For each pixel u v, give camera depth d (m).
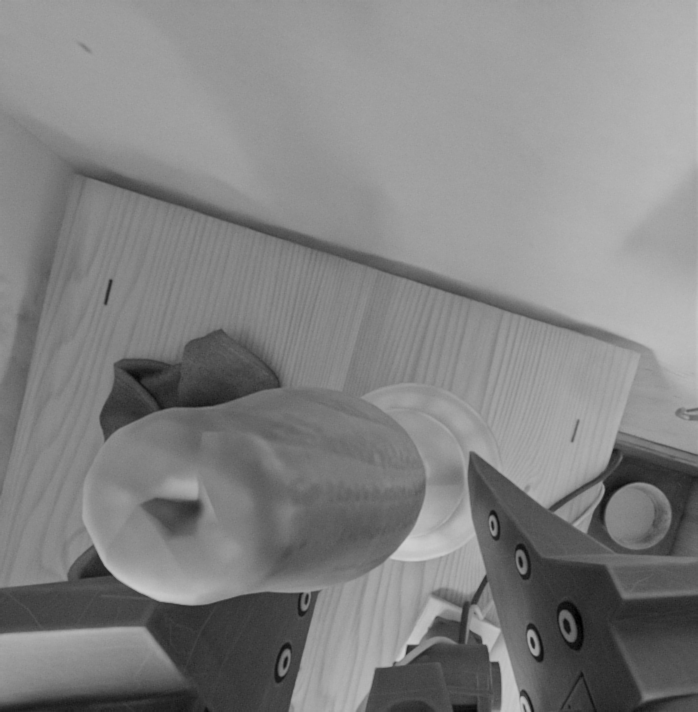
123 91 0.258
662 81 0.166
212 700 0.058
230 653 0.063
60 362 0.366
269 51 0.202
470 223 0.294
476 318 0.388
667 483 1.063
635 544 1.030
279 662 0.083
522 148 0.217
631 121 0.186
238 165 0.303
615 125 0.190
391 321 0.383
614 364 0.400
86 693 0.050
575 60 0.167
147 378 0.351
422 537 0.160
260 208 0.357
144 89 0.252
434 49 0.178
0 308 0.350
